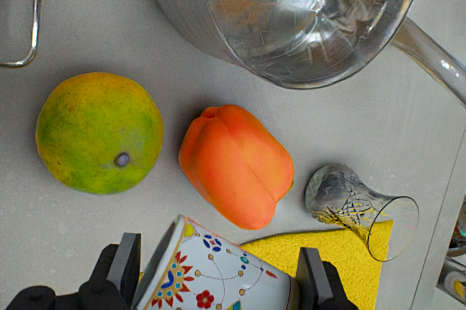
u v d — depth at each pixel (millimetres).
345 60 374
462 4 534
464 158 626
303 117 471
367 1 398
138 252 212
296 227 512
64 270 395
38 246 378
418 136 566
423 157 582
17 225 365
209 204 447
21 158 352
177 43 384
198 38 345
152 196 415
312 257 208
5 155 345
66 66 348
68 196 378
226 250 206
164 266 191
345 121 500
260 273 206
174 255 193
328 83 355
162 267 190
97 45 354
